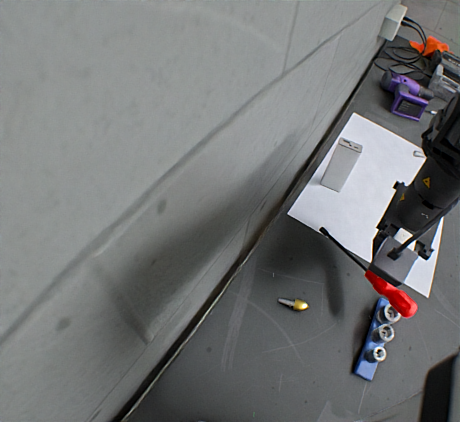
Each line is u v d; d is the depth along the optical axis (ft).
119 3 0.248
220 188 0.786
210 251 1.015
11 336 0.326
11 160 0.236
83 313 0.475
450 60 3.213
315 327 1.306
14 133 0.226
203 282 1.158
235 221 1.112
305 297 1.399
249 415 1.048
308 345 1.251
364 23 1.565
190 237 0.771
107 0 0.235
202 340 1.240
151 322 0.836
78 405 0.638
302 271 1.487
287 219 1.684
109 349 0.653
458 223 1.767
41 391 0.448
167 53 0.352
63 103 0.259
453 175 0.809
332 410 1.064
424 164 0.924
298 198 1.783
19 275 0.304
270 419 1.040
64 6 0.202
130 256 0.536
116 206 0.425
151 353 1.018
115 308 0.581
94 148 0.329
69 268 0.389
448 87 2.836
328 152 2.073
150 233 0.563
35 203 0.286
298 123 1.236
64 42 0.224
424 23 3.985
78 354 0.523
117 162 0.380
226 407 1.065
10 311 0.310
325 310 1.361
